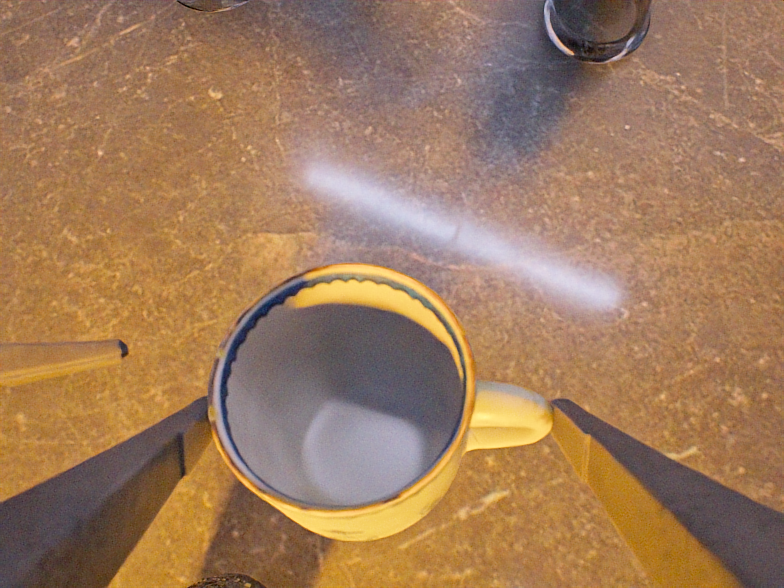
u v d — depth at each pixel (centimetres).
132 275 32.3
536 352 30.8
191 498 29.4
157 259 32.4
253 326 14.1
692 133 33.6
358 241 32.5
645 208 32.6
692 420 29.8
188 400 30.6
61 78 35.3
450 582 28.3
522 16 35.7
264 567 28.6
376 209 32.9
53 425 30.4
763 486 29.0
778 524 7.8
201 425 12.5
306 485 17.6
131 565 28.7
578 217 32.5
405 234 32.5
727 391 30.1
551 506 29.0
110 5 36.5
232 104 34.6
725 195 32.7
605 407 30.1
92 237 32.8
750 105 33.9
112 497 8.7
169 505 29.4
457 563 28.5
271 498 11.4
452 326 13.5
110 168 33.8
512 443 15.0
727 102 34.0
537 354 30.8
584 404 30.1
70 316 31.8
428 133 33.9
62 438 30.3
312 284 14.6
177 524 29.2
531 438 14.1
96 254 32.6
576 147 33.5
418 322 15.3
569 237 32.3
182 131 34.3
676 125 33.7
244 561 28.7
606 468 10.6
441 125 34.0
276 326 15.1
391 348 17.9
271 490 11.8
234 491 29.5
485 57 35.0
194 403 13.3
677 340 30.8
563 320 31.2
